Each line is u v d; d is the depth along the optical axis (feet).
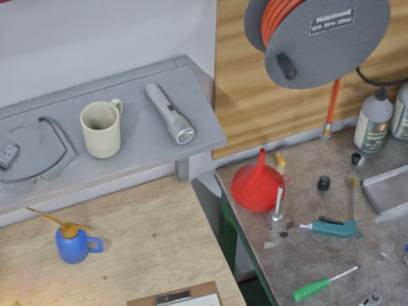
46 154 5.740
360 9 5.667
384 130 7.427
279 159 7.536
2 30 5.470
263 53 6.572
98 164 5.699
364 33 5.897
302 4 5.404
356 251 7.063
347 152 7.680
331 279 6.841
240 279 9.818
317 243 7.105
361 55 6.091
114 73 6.233
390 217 7.269
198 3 5.995
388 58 7.283
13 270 6.891
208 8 6.075
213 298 6.770
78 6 5.574
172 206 7.301
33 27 5.561
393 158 7.649
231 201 7.342
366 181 7.437
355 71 7.245
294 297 6.736
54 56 5.851
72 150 5.765
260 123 7.307
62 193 5.607
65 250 6.760
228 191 7.404
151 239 7.100
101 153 5.668
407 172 7.554
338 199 7.373
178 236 7.123
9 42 5.579
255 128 7.337
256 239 7.119
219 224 8.214
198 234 7.138
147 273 6.907
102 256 6.993
